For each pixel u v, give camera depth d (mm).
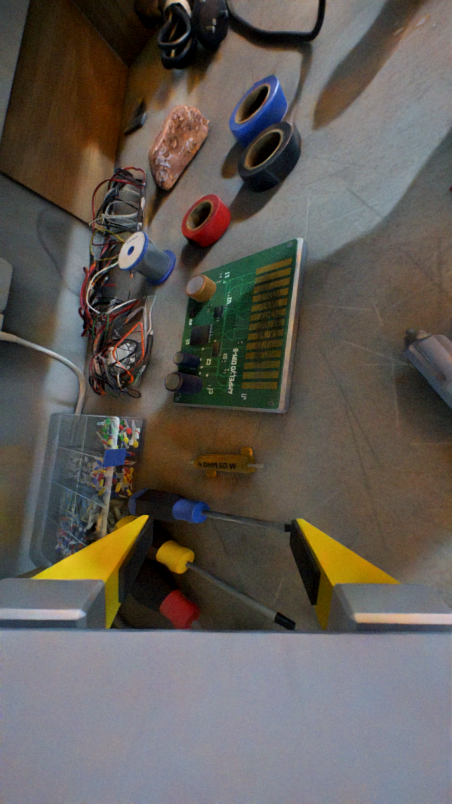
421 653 51
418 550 130
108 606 76
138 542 94
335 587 71
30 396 347
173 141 280
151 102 386
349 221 176
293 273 178
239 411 209
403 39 171
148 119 384
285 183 213
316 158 199
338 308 172
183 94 333
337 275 176
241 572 188
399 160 162
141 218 348
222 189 260
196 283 218
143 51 431
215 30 286
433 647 52
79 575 74
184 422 246
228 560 196
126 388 290
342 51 198
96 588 67
